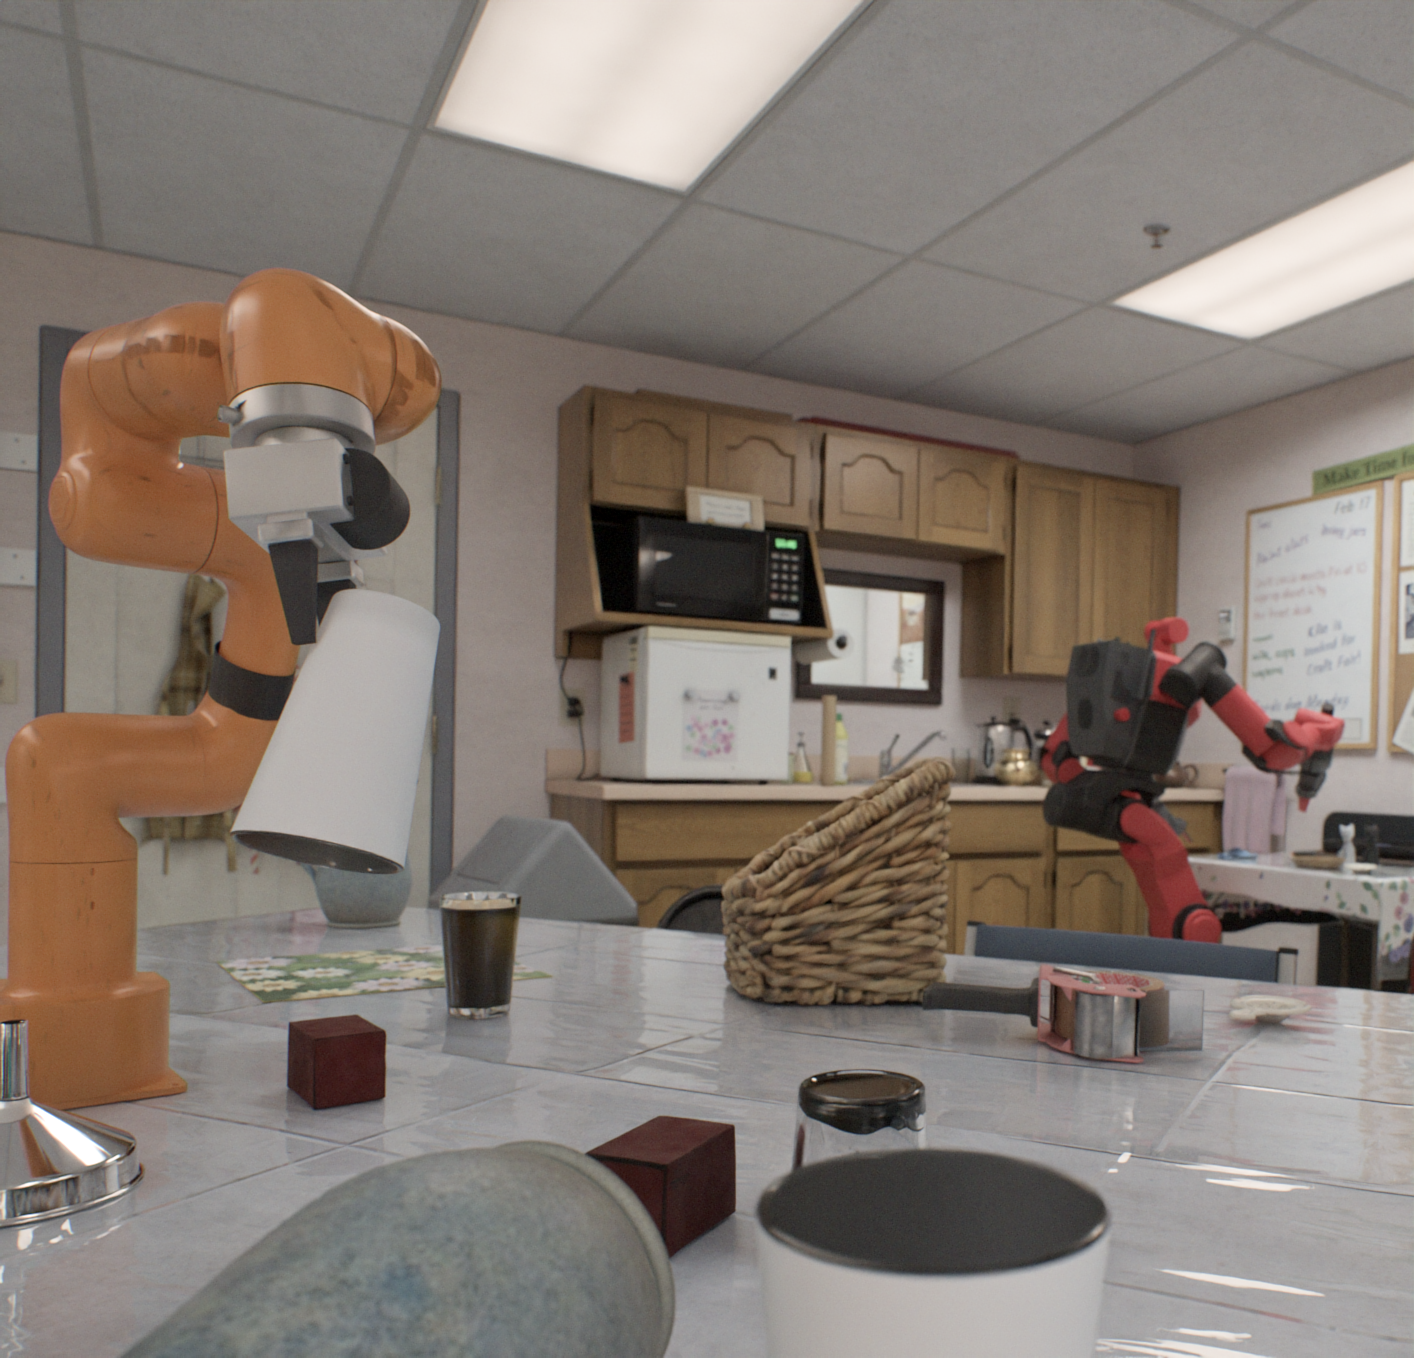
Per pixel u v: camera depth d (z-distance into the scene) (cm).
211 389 78.5
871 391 455.0
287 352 72.1
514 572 396.0
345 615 70.5
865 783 440.8
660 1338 43.9
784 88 249.9
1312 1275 65.0
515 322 389.4
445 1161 40.0
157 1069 95.3
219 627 354.2
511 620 395.8
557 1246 38.1
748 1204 73.6
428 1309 34.3
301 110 262.3
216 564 93.0
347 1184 39.1
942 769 132.3
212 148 279.8
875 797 131.8
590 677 409.0
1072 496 468.7
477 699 391.1
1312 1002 140.6
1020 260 333.3
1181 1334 57.9
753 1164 80.8
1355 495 422.3
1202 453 487.4
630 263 340.3
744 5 223.1
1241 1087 102.7
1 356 327.9
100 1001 90.8
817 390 448.4
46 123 269.9
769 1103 94.4
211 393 78.7
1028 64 239.5
